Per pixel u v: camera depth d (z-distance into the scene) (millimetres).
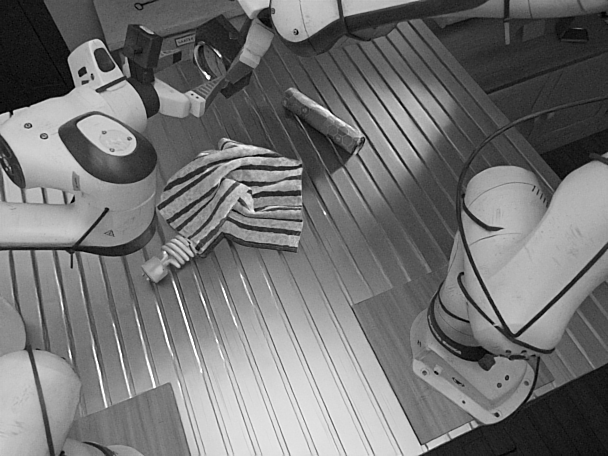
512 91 1677
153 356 916
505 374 795
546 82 1718
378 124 1205
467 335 727
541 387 872
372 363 900
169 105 698
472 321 577
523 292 531
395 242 1030
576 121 2071
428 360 854
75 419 860
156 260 963
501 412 832
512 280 538
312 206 1082
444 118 1208
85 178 549
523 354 548
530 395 840
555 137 2099
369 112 1231
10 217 594
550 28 1760
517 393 847
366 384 893
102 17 1366
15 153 539
